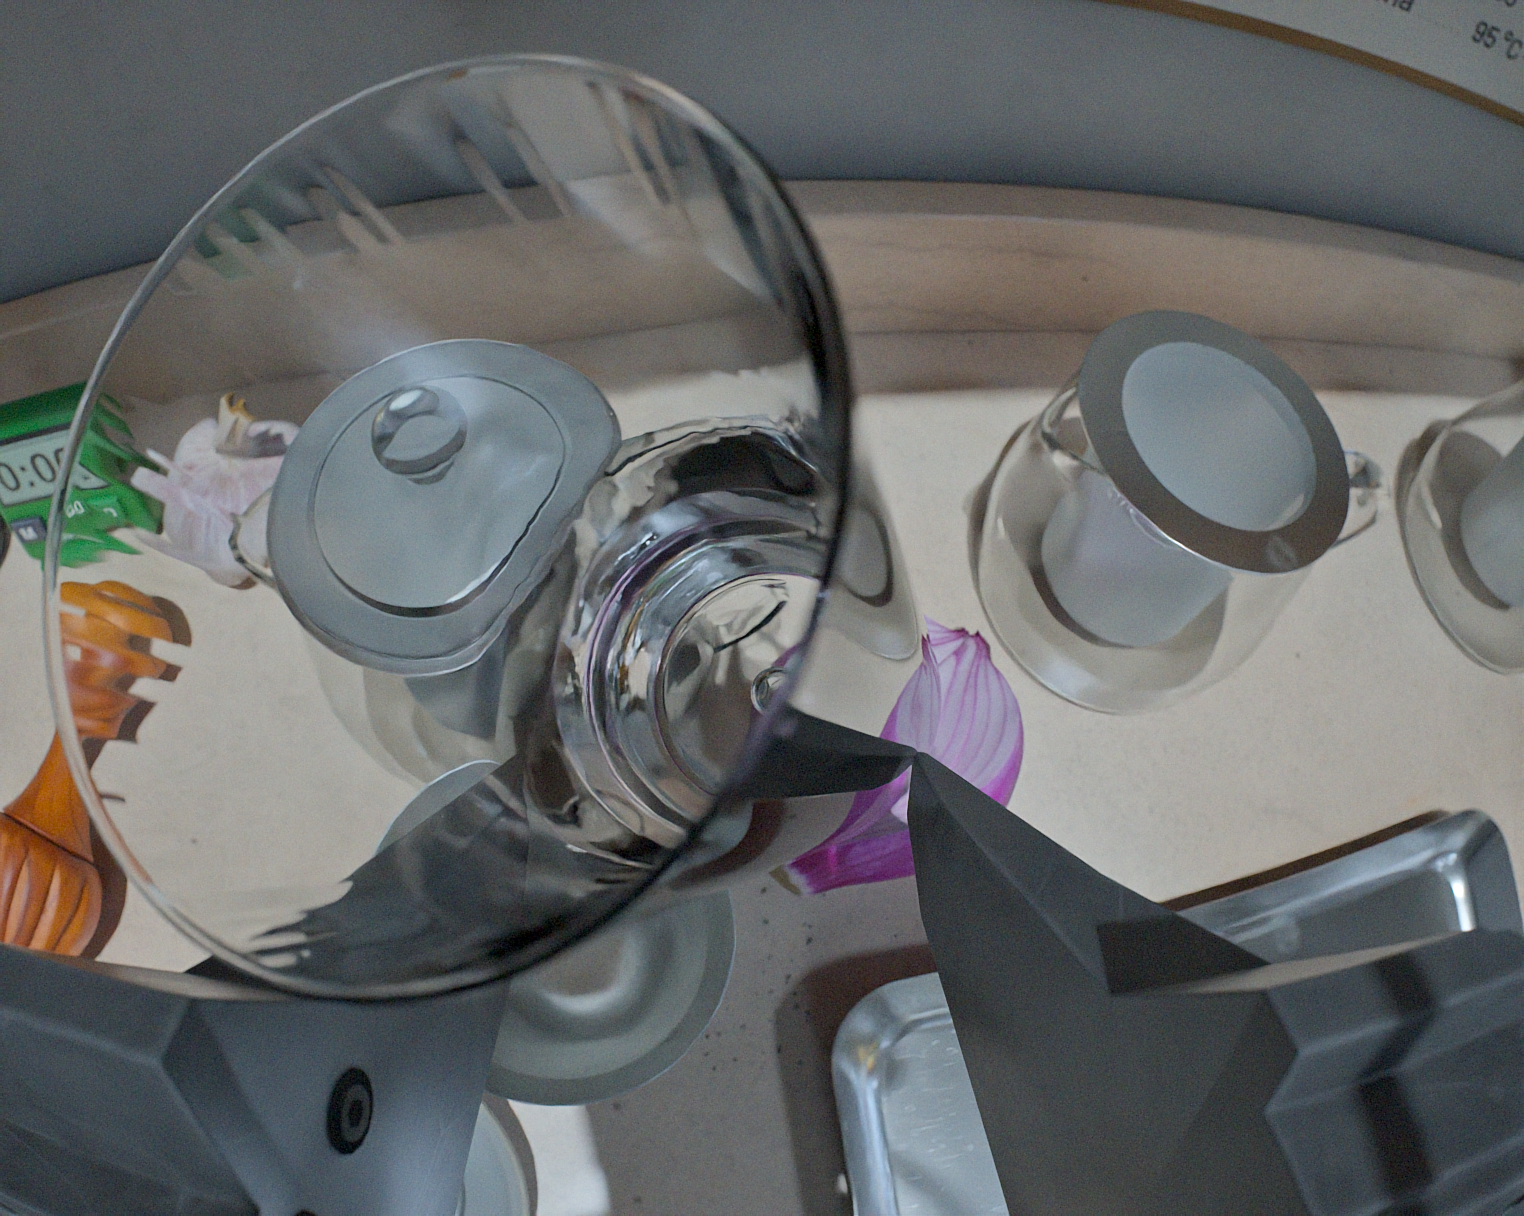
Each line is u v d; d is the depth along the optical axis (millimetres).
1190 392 259
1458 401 371
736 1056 233
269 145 250
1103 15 247
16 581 278
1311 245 318
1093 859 264
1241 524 266
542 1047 201
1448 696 295
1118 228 307
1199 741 283
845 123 284
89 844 223
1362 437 350
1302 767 280
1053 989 79
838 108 279
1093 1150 69
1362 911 256
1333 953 249
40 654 266
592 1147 218
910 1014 237
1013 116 286
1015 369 347
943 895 107
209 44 210
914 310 339
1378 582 317
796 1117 226
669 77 260
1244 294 343
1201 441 271
